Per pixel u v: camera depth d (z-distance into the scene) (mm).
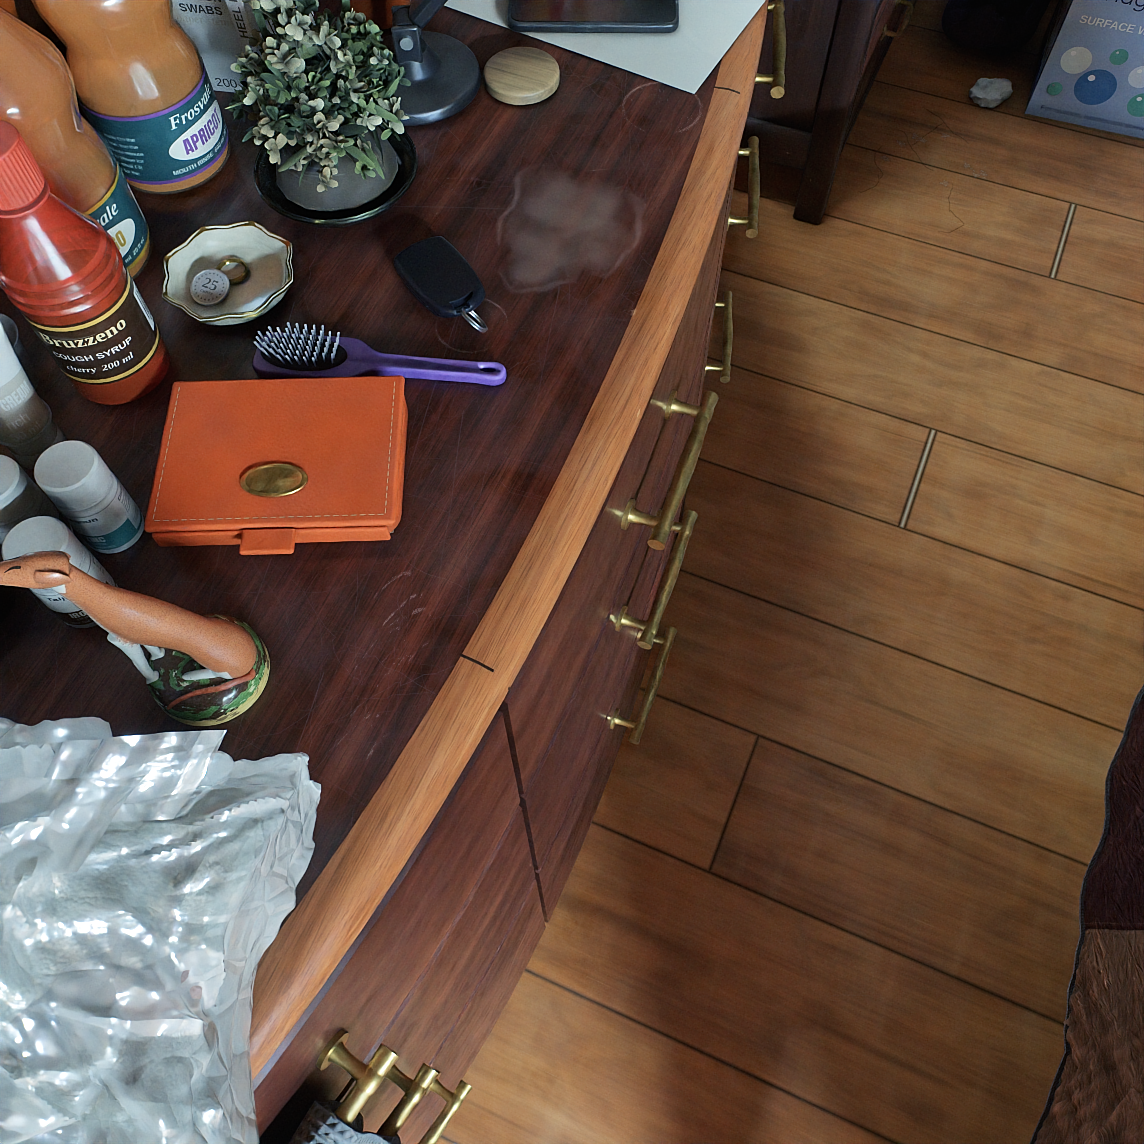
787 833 1293
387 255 654
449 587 538
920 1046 1175
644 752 1345
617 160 694
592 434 584
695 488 1543
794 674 1396
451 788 504
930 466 1557
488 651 520
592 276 643
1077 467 1553
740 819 1302
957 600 1447
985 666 1399
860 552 1487
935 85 1980
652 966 1219
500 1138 1135
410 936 582
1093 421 1594
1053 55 1826
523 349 615
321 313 631
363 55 605
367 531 532
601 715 943
